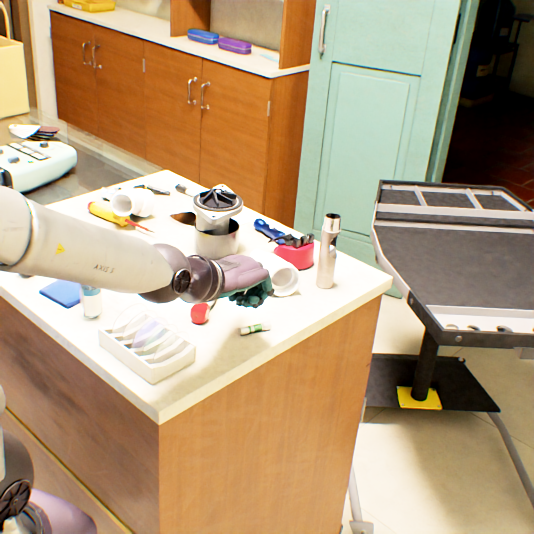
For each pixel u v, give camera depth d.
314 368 1.217
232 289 0.954
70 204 1.477
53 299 1.151
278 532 1.374
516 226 1.886
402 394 2.249
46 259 0.682
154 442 0.980
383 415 2.300
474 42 5.355
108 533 1.206
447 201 2.053
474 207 2.027
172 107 3.199
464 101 5.491
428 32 2.431
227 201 1.269
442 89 2.495
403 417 2.298
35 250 0.664
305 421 1.271
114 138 3.610
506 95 5.903
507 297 1.595
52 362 1.142
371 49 2.538
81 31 3.514
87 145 1.813
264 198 2.982
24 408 1.302
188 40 3.095
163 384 0.987
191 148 3.196
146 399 0.957
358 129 2.693
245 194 3.037
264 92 2.767
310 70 2.667
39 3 3.914
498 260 1.749
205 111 3.048
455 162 4.418
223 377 1.016
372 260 2.910
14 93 1.922
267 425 1.175
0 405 0.707
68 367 1.104
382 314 2.831
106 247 0.746
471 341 1.423
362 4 2.483
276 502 1.315
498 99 5.779
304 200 2.921
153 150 3.406
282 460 1.265
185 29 3.164
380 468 2.093
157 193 1.553
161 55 3.137
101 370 1.019
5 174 1.472
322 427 1.333
